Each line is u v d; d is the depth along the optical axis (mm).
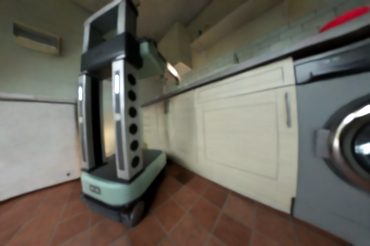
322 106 315
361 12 232
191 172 882
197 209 494
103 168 550
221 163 626
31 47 766
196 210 488
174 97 977
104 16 501
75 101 760
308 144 346
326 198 302
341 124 264
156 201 563
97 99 582
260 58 416
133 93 480
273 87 412
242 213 445
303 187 352
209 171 757
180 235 369
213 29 968
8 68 688
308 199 338
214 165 658
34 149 569
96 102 576
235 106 546
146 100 1799
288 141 378
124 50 425
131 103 463
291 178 367
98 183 419
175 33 1284
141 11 1239
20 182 507
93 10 1136
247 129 508
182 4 1185
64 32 968
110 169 538
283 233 326
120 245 327
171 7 1217
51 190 608
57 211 449
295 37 638
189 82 1516
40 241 313
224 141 608
